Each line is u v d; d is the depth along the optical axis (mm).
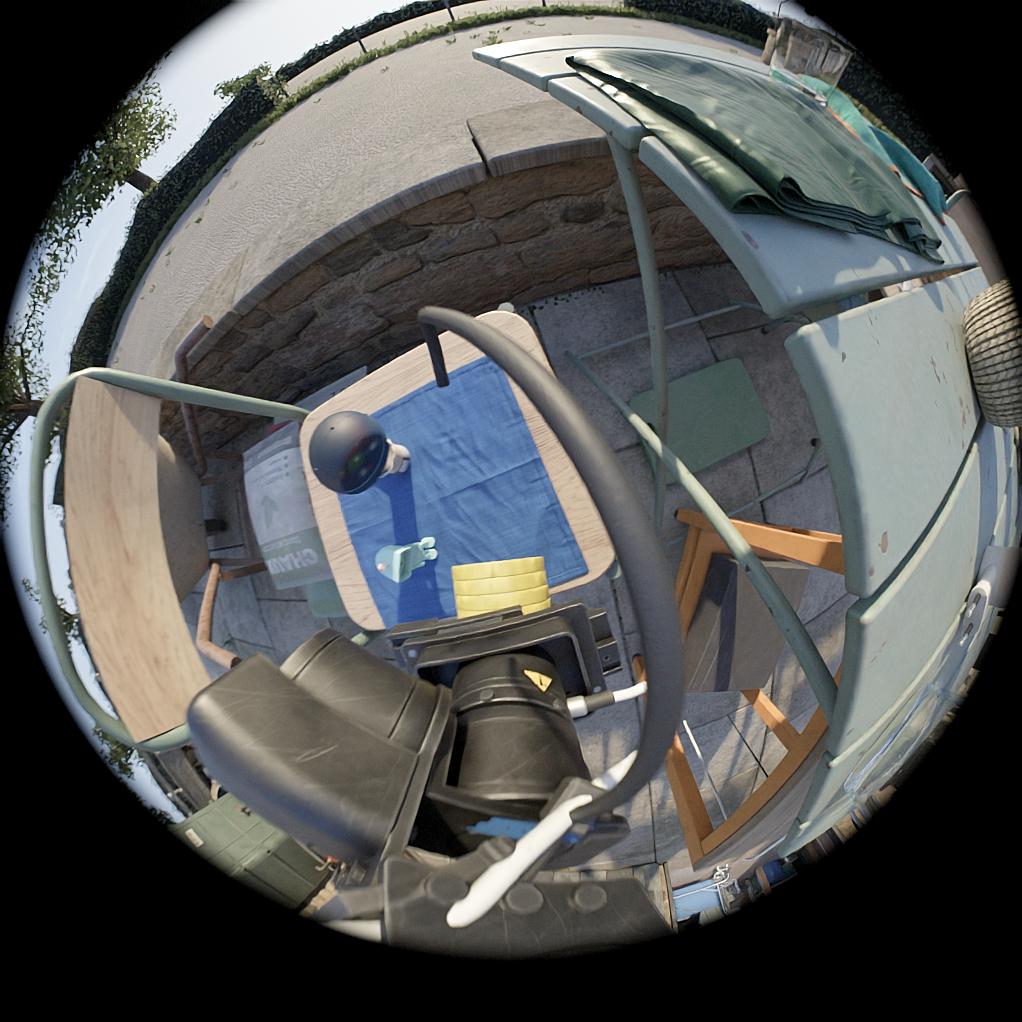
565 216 544
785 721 269
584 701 109
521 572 198
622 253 690
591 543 299
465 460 332
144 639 84
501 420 331
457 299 749
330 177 1236
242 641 897
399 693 63
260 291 436
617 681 651
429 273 629
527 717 75
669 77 60
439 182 377
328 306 615
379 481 348
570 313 815
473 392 341
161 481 458
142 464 150
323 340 707
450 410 343
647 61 60
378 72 1911
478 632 137
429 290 675
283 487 562
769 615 400
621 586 695
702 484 693
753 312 717
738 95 53
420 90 1352
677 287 770
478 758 56
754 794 91
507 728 69
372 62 2396
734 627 414
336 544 350
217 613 947
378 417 360
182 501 534
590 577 294
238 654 893
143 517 139
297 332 643
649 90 55
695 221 576
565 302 822
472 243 569
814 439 621
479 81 1226
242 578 922
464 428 338
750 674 383
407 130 1187
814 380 51
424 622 163
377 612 328
